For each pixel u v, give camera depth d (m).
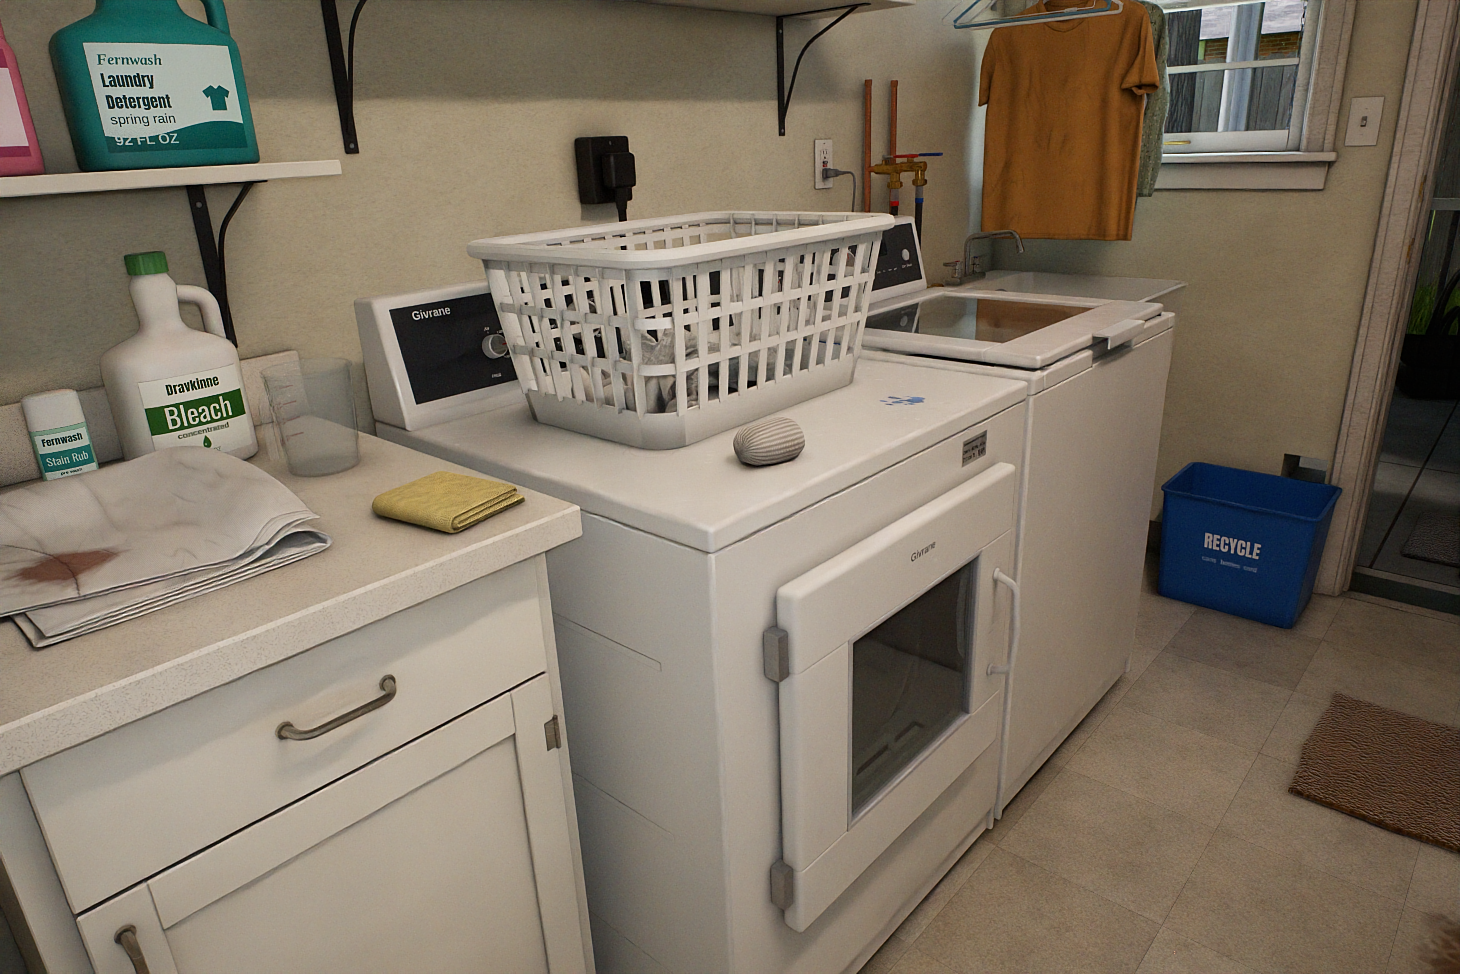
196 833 0.816
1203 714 2.120
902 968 1.507
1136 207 2.692
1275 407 2.593
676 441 1.204
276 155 1.346
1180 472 2.672
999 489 1.377
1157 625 2.508
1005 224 2.704
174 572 0.856
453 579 0.913
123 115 1.032
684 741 1.091
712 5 1.853
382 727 0.938
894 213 2.366
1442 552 2.813
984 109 2.811
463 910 1.077
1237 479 2.679
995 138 2.659
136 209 1.229
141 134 1.047
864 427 1.261
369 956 0.991
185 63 1.062
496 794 1.079
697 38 1.901
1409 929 1.526
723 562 0.983
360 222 1.459
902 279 2.240
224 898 0.855
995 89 2.613
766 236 1.183
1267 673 2.265
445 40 1.501
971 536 1.338
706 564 0.973
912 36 2.458
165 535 0.935
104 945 0.776
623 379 1.369
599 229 1.455
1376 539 2.950
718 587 0.985
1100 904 1.612
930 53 2.537
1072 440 1.652
